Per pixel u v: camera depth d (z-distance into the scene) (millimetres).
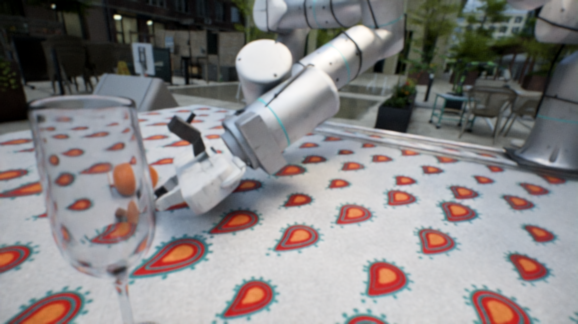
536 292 335
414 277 345
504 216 509
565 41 676
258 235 405
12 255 335
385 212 494
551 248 423
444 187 617
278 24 897
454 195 581
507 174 726
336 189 570
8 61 3353
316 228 432
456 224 471
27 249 346
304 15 807
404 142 966
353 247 393
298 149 809
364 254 380
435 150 833
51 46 5298
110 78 1354
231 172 370
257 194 526
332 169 676
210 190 354
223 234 402
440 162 783
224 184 358
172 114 1145
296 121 437
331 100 456
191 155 473
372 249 392
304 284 322
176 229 406
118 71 7758
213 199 358
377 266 359
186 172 412
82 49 5617
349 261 365
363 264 361
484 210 526
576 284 352
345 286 323
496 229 465
